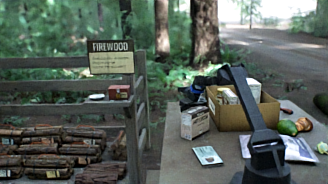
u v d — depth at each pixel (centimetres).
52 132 278.1
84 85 302.7
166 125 134.9
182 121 118.2
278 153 77.8
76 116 440.7
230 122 123.9
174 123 137.2
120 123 404.0
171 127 132.2
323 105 418.5
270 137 79.6
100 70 209.1
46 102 522.2
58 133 278.6
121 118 406.3
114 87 200.5
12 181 244.9
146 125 309.1
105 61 207.1
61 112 312.3
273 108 122.7
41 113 313.7
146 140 314.0
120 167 253.7
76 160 260.7
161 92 571.6
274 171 76.9
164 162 100.0
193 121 115.7
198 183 86.6
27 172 241.1
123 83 211.5
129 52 204.5
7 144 277.1
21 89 307.0
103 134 278.0
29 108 312.6
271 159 77.7
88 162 259.7
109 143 315.2
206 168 95.1
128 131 222.0
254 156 77.4
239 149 108.1
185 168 95.6
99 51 205.2
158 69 634.7
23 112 314.2
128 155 227.7
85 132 274.8
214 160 98.3
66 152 262.9
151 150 317.5
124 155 272.6
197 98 131.4
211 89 156.4
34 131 279.3
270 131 80.7
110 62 207.1
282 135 109.9
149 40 1083.2
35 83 304.4
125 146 282.2
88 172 245.6
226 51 973.7
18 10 1334.1
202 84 119.0
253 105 85.7
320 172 90.6
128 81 210.9
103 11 2627.5
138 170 231.1
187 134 117.8
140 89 268.7
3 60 299.0
